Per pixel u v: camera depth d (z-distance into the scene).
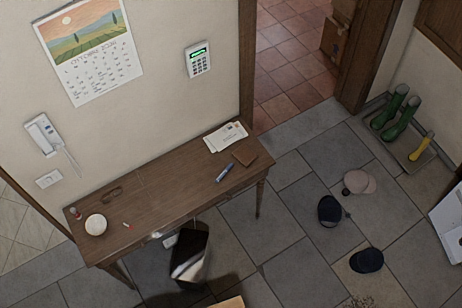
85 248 1.814
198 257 2.245
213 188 1.956
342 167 2.918
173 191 1.954
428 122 2.884
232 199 2.817
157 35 1.418
